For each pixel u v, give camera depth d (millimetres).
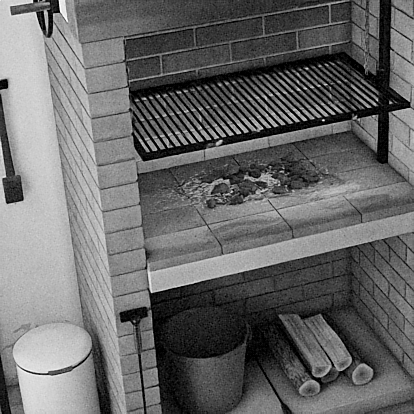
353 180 3396
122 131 2855
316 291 3983
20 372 3399
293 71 3556
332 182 3393
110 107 2813
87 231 3278
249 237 3128
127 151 2885
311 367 3603
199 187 3414
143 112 3440
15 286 3695
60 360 3350
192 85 3382
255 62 3491
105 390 3643
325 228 3184
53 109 3450
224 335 3675
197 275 3108
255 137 3058
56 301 3773
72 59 2885
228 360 3446
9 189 3476
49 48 3258
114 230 2984
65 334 3443
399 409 3625
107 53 2746
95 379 3509
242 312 3915
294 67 3459
